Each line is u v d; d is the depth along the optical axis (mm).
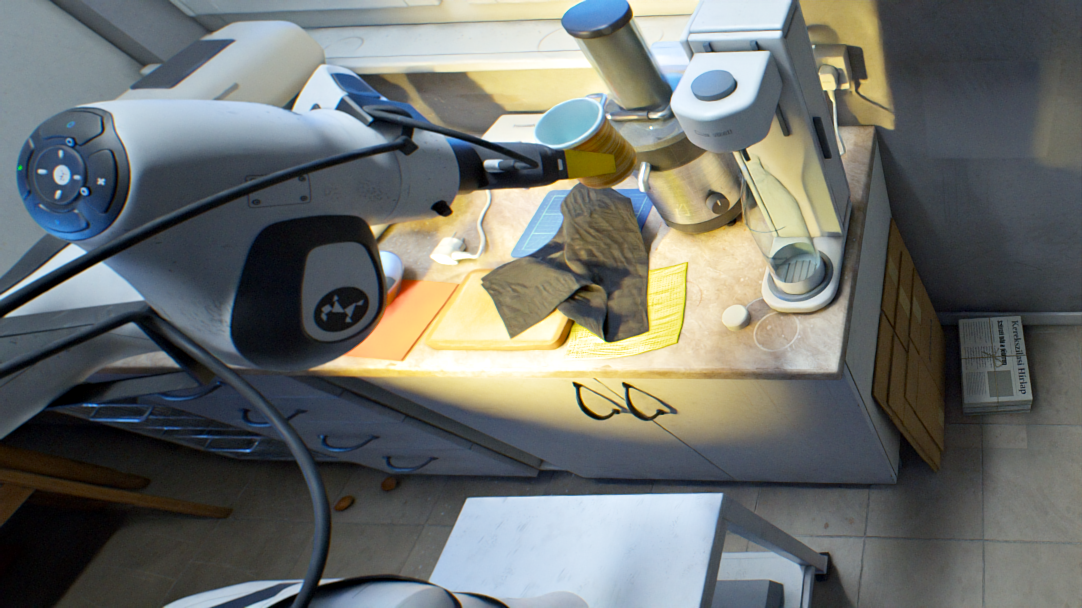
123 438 1850
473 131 1270
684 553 808
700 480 1663
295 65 980
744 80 641
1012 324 1799
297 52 985
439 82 1160
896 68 1095
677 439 1252
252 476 1748
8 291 329
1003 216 1455
